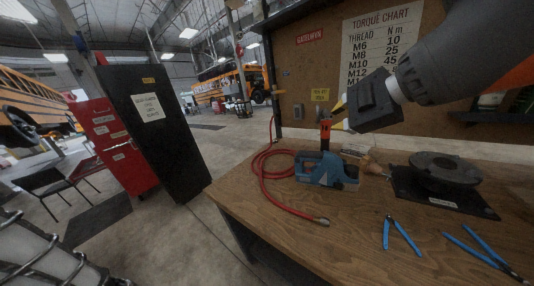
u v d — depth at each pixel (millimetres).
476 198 323
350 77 627
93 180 2663
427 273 225
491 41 88
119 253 1105
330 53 631
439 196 362
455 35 108
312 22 612
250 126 4913
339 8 529
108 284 691
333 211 408
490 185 355
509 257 206
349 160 646
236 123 5807
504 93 319
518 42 79
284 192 519
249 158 832
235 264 964
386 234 308
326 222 358
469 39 99
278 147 917
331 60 642
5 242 409
